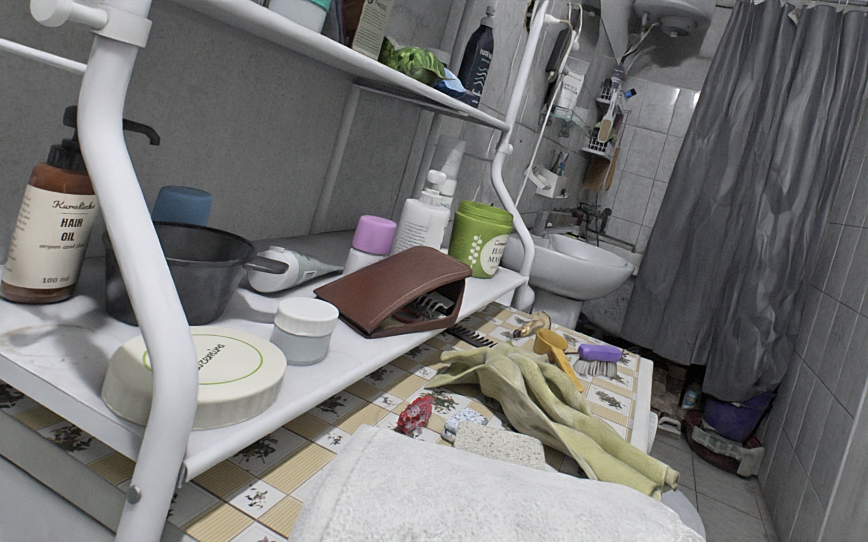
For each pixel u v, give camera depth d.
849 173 2.269
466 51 0.857
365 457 0.258
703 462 2.266
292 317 0.371
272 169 0.666
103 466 0.299
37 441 0.307
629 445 0.438
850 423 1.583
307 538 0.217
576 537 0.240
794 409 2.078
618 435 0.469
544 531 0.239
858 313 1.763
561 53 1.639
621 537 0.245
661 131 3.237
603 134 2.583
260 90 0.613
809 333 2.167
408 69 0.613
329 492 0.233
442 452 0.285
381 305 0.473
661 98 3.253
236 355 0.332
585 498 0.263
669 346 2.369
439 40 0.966
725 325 2.335
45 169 0.351
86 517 0.294
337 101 0.751
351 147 0.797
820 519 1.589
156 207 0.459
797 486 1.828
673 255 2.453
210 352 0.326
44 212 0.350
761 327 2.182
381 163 0.891
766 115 2.376
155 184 0.520
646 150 3.254
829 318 2.000
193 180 0.560
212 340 0.342
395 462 0.258
